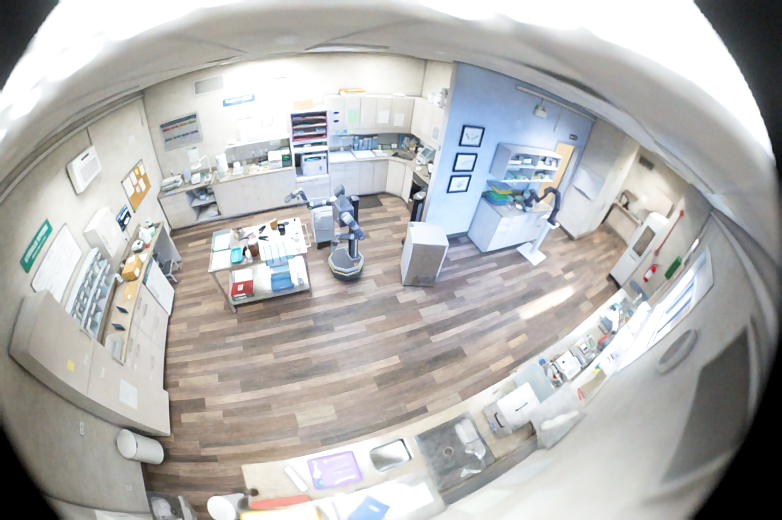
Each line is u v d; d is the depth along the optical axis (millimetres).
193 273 3592
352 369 2830
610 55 183
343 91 3954
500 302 3692
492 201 4001
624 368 1294
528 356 3022
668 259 2719
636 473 235
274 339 2997
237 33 523
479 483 1103
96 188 1777
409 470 1389
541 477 699
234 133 4008
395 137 5335
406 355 3010
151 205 3386
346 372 2797
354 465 1397
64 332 800
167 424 1806
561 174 4840
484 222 4269
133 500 815
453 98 2728
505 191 3931
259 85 3555
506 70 1694
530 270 4266
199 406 2194
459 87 2628
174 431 1876
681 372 430
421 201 3800
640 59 97
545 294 3863
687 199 2051
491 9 199
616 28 94
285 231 3111
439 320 3408
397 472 1376
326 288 3658
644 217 4903
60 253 1124
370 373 2812
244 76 3316
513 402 1536
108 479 698
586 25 116
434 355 3027
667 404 374
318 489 1224
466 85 2626
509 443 1502
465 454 1592
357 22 561
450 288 3833
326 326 3216
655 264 3052
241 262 2678
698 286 990
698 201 1791
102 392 1035
